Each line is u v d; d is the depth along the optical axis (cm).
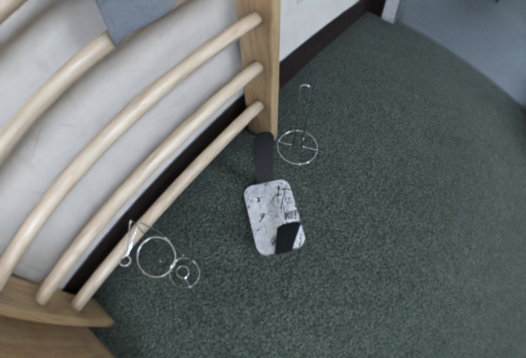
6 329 32.9
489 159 97.5
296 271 81.4
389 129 103.9
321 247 84.5
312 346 70.7
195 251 84.5
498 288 72.4
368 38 130.9
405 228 86.1
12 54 26.3
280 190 90.3
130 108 45.2
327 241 85.3
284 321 74.6
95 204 62.4
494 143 101.4
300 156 98.8
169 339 71.6
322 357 68.9
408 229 85.8
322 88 113.3
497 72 126.6
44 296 44.3
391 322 72.4
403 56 125.2
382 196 91.5
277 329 73.5
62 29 32.2
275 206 87.9
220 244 85.5
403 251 82.6
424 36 135.6
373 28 135.9
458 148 100.0
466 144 100.9
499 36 151.3
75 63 30.1
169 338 71.8
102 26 38.7
